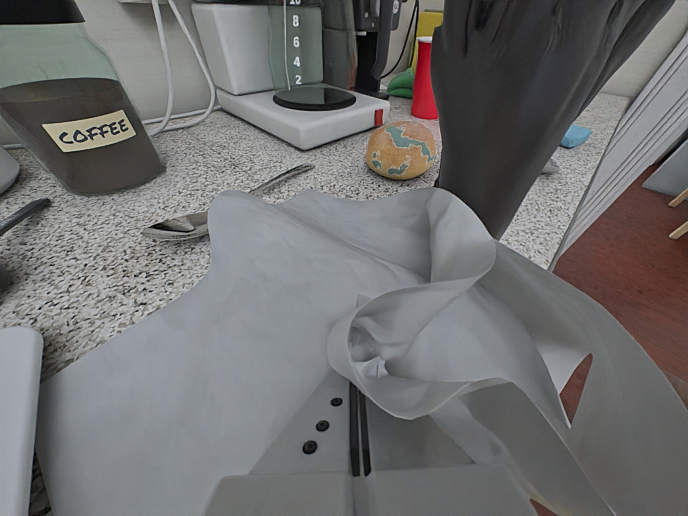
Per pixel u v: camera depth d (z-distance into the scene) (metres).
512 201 0.154
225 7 0.331
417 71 0.434
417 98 0.457
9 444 0.099
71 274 0.183
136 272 0.186
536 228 0.240
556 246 0.222
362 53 0.528
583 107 0.140
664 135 0.651
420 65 0.422
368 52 0.517
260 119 0.377
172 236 0.199
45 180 0.276
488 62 0.103
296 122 0.324
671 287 1.367
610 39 0.104
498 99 0.108
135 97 0.405
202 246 0.208
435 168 0.326
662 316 1.230
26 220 0.226
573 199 0.281
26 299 0.167
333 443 0.057
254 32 0.368
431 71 0.120
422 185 0.293
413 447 0.054
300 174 0.303
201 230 0.220
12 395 0.111
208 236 0.218
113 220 0.229
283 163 0.323
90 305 0.165
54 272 0.184
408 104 0.545
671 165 2.015
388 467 0.050
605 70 0.130
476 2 0.095
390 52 0.758
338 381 0.080
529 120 0.114
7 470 0.093
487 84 0.108
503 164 0.130
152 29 0.379
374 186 0.288
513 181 0.140
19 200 0.247
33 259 0.192
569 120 0.124
